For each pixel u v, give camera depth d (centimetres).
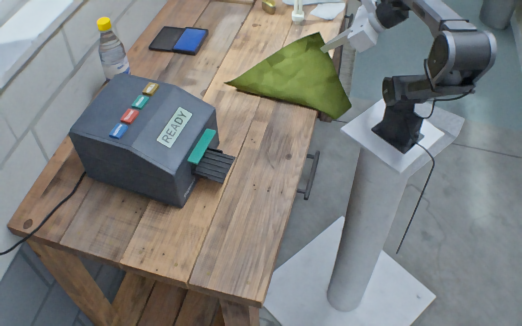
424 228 192.4
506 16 282.8
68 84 106.1
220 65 123.3
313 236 191.7
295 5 129.4
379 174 107.4
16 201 94.7
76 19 103.2
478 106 241.1
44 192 96.3
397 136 101.6
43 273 108.8
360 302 169.5
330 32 131.9
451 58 64.6
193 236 88.9
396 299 170.7
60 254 101.6
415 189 206.0
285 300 172.2
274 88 109.8
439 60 67.5
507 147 221.3
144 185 91.1
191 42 127.6
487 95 247.0
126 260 85.6
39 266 106.7
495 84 253.3
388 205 116.3
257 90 110.8
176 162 85.9
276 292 174.5
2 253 85.9
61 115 105.8
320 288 175.0
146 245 87.7
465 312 166.7
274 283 176.9
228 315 92.6
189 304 143.0
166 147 86.8
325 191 206.6
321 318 167.0
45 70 96.2
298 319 167.1
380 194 112.6
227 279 82.9
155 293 145.5
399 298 170.9
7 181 90.7
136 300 143.8
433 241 188.1
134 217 91.9
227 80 118.6
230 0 143.0
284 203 93.5
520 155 217.7
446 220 194.6
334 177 211.6
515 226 190.9
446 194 203.6
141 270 84.9
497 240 186.8
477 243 186.4
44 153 102.2
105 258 86.0
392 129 100.6
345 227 133.9
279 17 137.4
